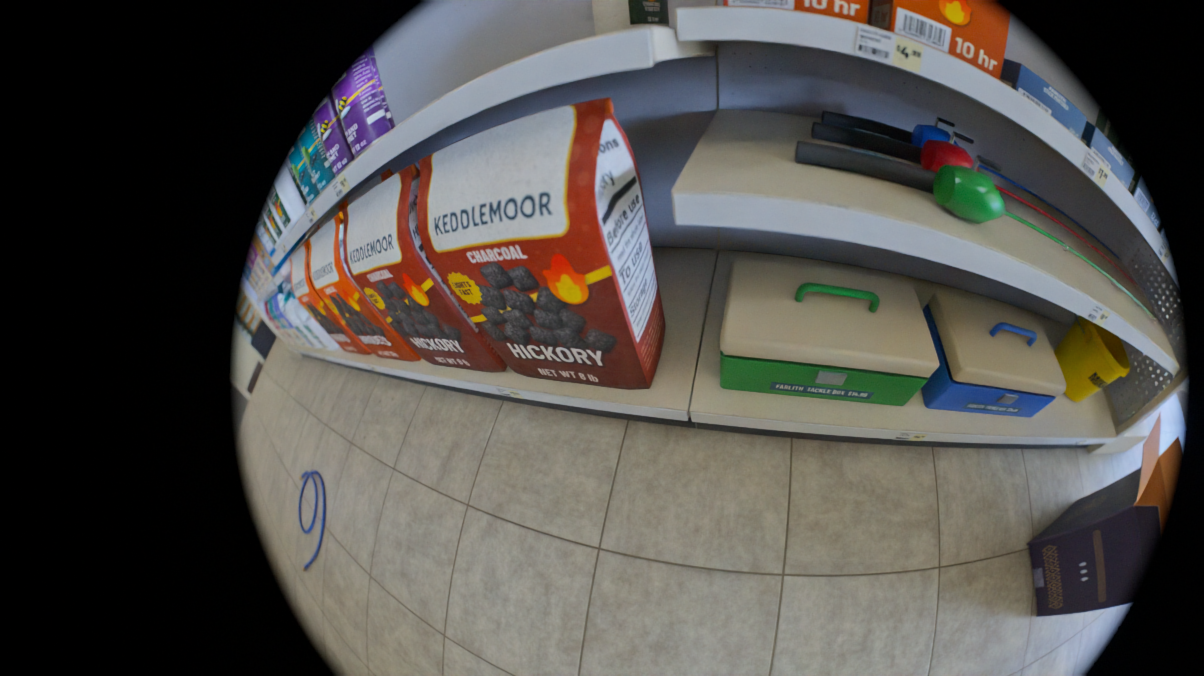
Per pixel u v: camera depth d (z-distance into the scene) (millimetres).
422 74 257
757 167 263
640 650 409
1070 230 272
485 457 590
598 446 607
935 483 540
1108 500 267
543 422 634
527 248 274
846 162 252
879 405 485
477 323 402
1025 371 366
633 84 385
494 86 140
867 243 247
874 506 529
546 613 433
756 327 409
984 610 379
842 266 664
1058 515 445
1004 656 300
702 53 259
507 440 612
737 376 467
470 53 262
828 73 331
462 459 585
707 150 291
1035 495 487
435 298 354
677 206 246
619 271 321
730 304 431
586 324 372
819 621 428
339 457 555
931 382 461
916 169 241
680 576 481
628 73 366
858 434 484
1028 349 390
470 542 490
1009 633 329
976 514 493
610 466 586
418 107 327
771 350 405
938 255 236
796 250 666
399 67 208
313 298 357
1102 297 198
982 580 416
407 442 600
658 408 494
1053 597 298
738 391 505
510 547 494
